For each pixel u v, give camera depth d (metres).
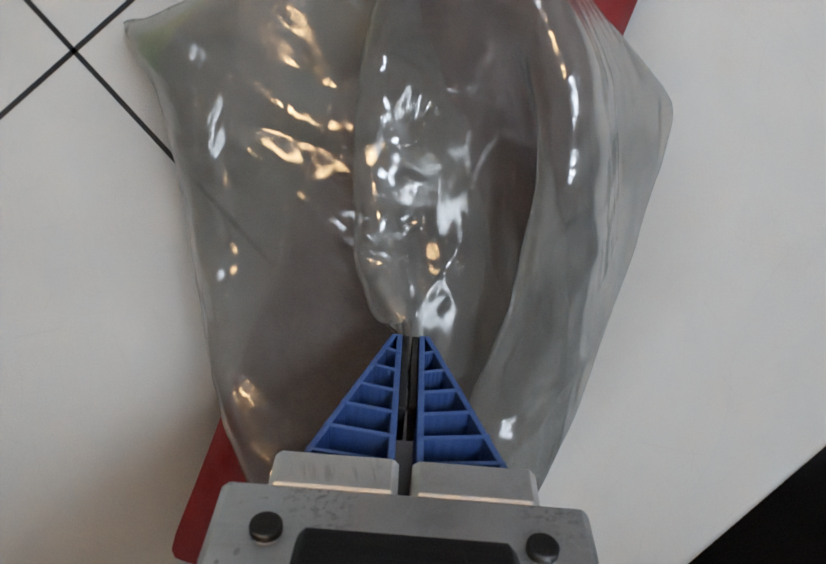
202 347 0.296
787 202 0.310
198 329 0.295
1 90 0.277
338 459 0.157
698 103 0.301
